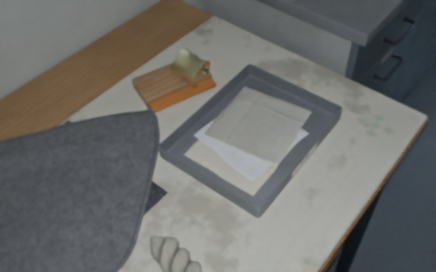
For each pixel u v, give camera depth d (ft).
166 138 2.723
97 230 2.431
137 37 3.575
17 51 3.078
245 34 3.586
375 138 2.858
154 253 2.239
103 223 2.459
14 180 2.653
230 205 2.540
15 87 3.202
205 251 2.357
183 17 3.750
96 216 2.488
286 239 2.398
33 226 2.450
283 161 2.731
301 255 2.337
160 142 2.851
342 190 2.600
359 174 2.674
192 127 2.912
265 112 2.979
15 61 3.102
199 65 2.954
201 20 3.719
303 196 2.576
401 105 3.049
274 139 2.822
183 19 3.731
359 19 3.484
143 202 2.545
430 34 5.694
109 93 3.151
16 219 2.480
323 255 2.336
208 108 2.977
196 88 3.097
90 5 3.379
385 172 2.683
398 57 4.553
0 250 2.358
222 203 2.549
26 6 2.971
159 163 2.741
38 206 2.534
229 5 4.178
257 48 3.468
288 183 2.636
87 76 3.274
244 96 3.086
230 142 2.809
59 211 2.511
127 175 2.669
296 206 2.532
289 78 3.238
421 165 6.223
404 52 4.971
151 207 2.531
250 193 2.572
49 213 2.503
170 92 3.042
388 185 6.009
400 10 3.968
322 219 2.476
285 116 2.959
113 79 3.250
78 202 2.549
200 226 2.454
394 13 3.645
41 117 3.007
